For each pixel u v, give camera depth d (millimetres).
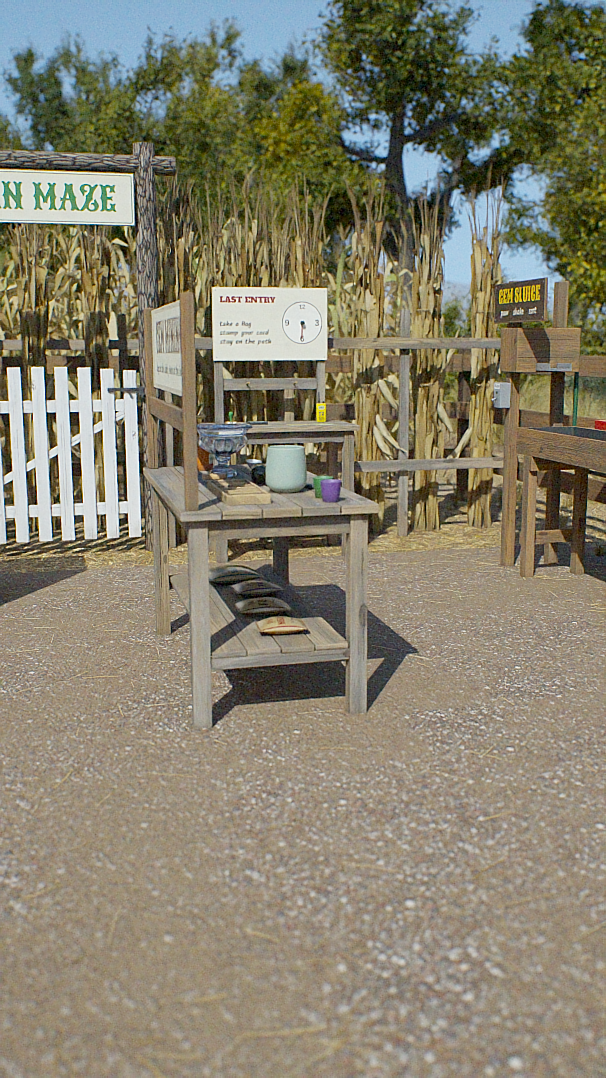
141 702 3652
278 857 2534
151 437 4387
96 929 2218
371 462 6719
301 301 6288
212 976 2050
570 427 5693
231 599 4094
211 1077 1763
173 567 5918
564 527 6839
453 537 6860
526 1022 1906
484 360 7031
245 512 3278
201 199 21264
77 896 2353
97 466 7156
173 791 2915
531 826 2694
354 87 28694
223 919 2257
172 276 6391
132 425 6226
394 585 5453
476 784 2956
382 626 4647
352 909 2296
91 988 2012
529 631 4557
